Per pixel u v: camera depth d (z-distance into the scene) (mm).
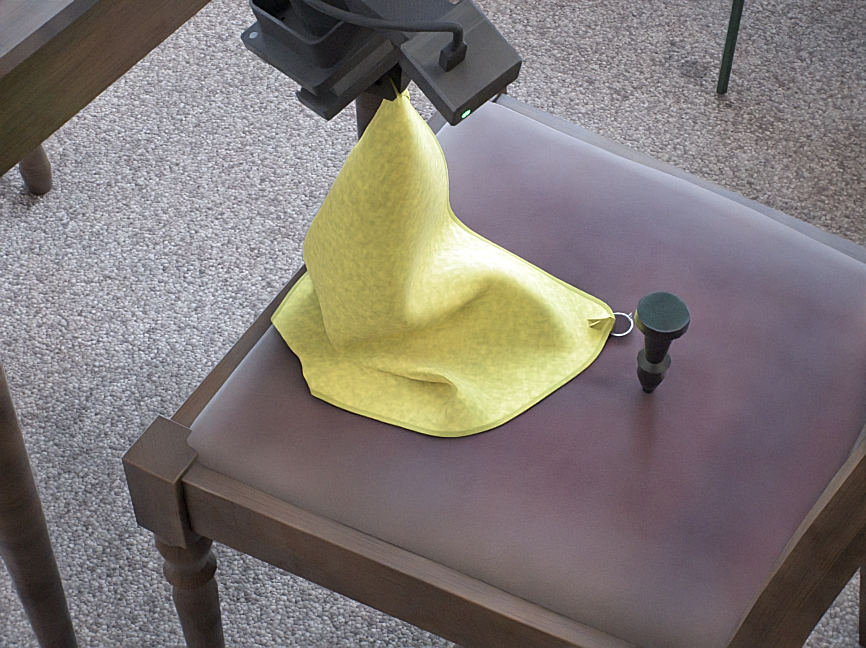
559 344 1063
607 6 2036
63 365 1644
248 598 1462
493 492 993
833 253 1139
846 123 1890
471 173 1183
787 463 1011
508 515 984
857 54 1974
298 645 1430
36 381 1630
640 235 1135
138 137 1872
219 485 1020
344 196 970
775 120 1893
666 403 1035
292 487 1009
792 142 1868
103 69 996
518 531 977
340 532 996
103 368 1641
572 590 953
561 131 1241
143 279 1723
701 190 1177
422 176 963
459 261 1048
